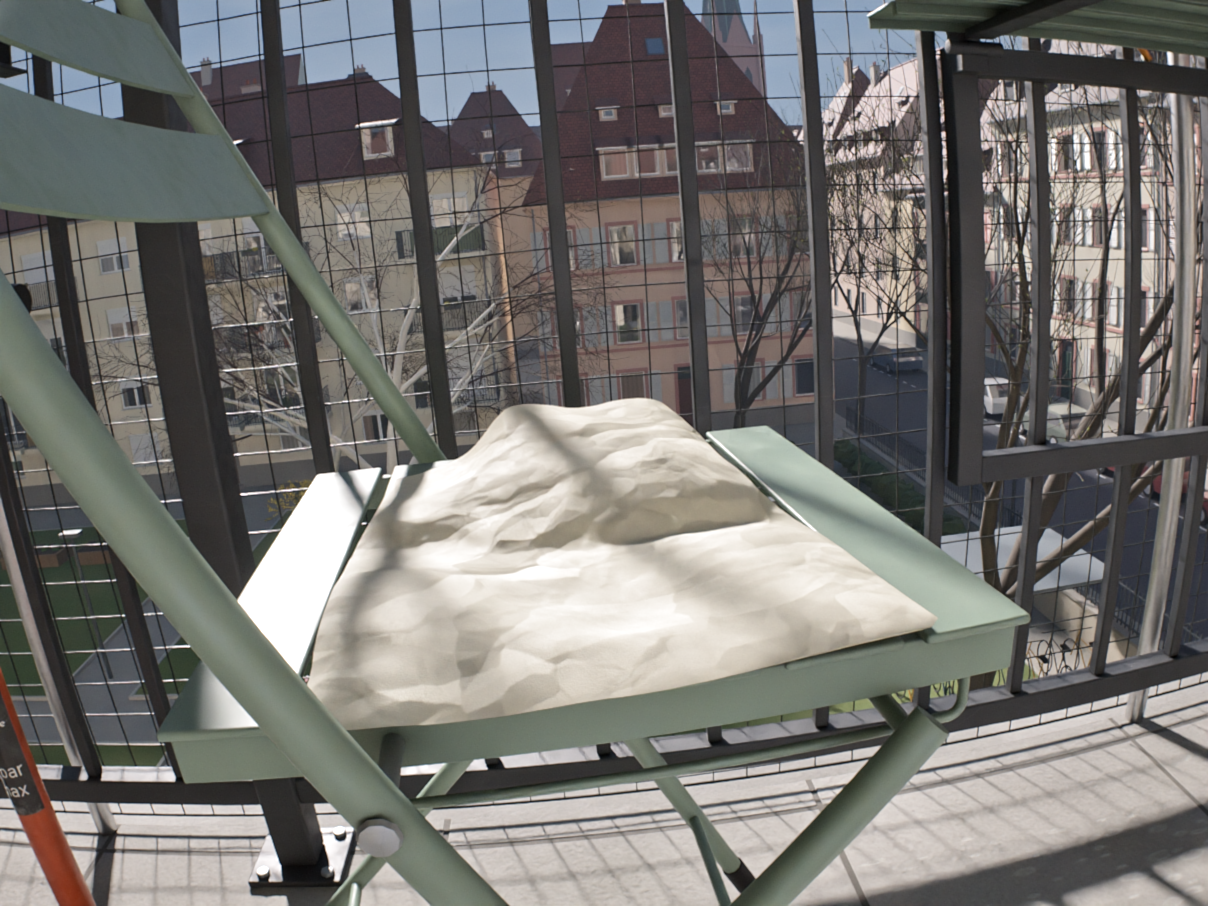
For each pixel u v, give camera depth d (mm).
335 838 839
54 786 766
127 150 366
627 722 280
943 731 269
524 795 284
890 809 825
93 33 397
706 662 270
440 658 281
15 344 182
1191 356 773
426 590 333
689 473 420
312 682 280
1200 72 635
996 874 704
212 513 696
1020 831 755
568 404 705
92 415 196
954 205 665
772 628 281
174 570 201
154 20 495
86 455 191
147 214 351
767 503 415
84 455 191
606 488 411
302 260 545
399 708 261
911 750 270
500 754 277
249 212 499
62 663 746
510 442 475
